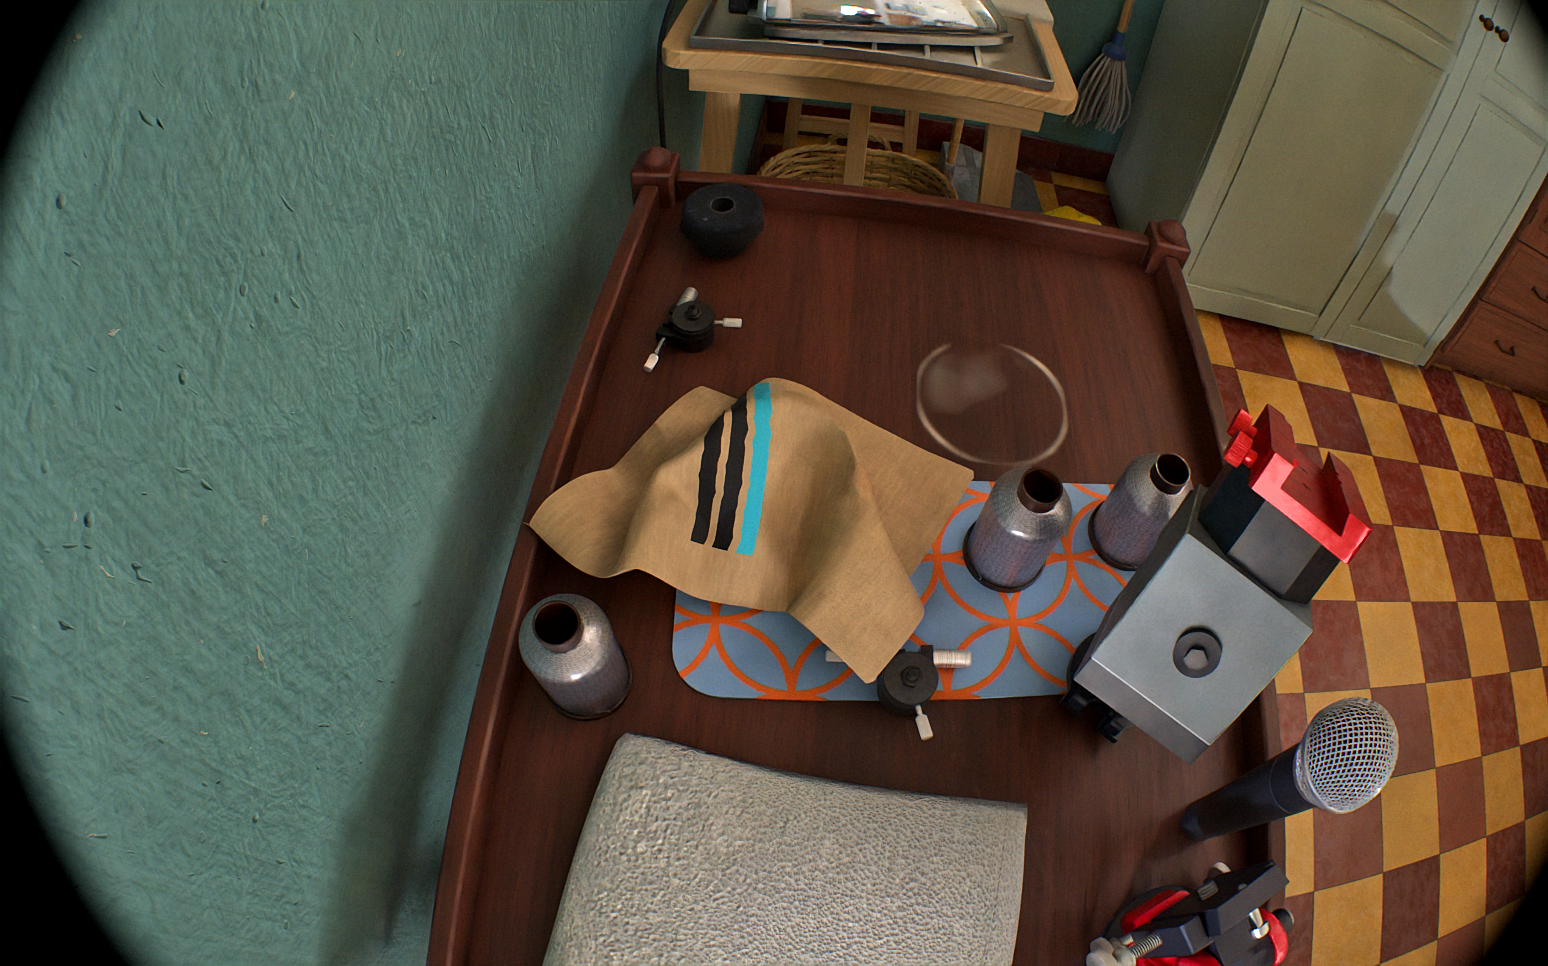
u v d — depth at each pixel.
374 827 0.343
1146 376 0.539
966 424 0.503
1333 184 1.320
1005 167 0.728
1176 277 0.572
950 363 0.532
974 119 0.676
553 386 0.629
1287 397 1.590
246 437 0.242
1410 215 1.314
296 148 0.242
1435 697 1.150
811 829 0.329
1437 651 1.213
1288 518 0.239
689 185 0.602
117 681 0.162
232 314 0.224
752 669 0.400
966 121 1.923
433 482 0.423
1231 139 1.301
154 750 0.177
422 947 0.381
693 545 0.408
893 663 0.383
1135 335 0.563
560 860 0.335
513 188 0.479
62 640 0.137
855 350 0.533
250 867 0.223
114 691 0.160
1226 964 0.238
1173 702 0.271
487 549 0.517
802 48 0.582
